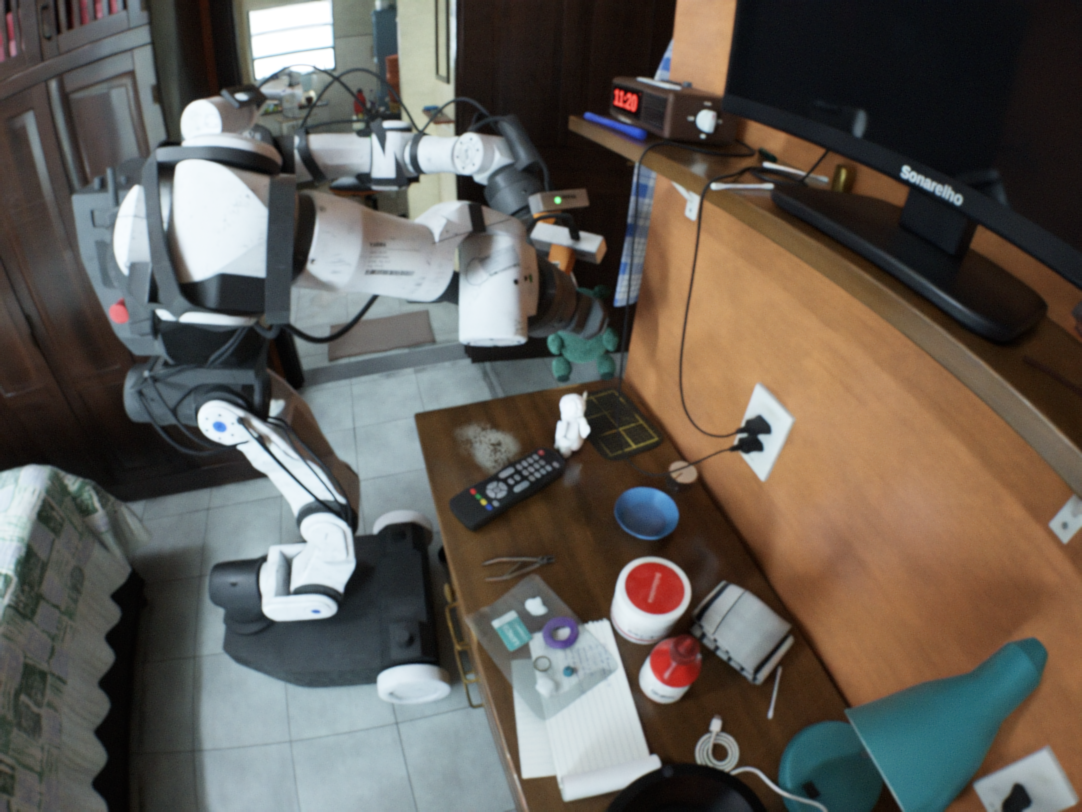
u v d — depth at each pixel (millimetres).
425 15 2434
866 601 528
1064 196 188
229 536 1696
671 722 538
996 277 282
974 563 379
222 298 291
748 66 421
